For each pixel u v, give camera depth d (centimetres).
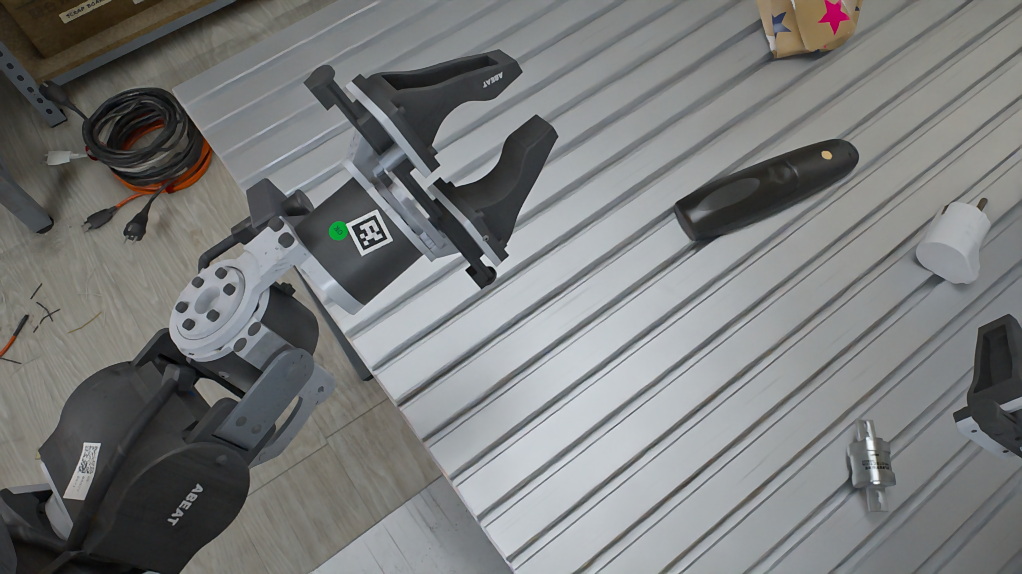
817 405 59.5
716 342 63.2
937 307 63.1
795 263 65.0
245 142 71.1
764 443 58.3
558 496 56.7
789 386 60.2
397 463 138.7
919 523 55.6
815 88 73.1
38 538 35.0
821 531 55.4
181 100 73.2
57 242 159.5
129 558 36.2
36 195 164.6
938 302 63.3
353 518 134.6
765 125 71.3
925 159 69.5
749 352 61.5
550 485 57.0
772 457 57.8
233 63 75.1
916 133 72.2
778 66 74.4
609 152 70.1
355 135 38.0
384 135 37.6
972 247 61.5
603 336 62.2
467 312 63.4
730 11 77.6
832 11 72.2
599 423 59.2
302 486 137.1
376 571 86.1
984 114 71.7
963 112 71.8
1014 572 54.6
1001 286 65.2
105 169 167.4
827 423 58.9
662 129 72.4
